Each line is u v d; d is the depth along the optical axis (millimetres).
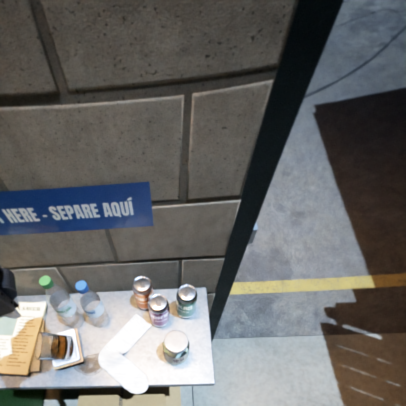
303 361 1642
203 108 437
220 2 347
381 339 1657
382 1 3021
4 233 681
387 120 2386
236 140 481
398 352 1619
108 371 817
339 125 2428
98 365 836
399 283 1793
